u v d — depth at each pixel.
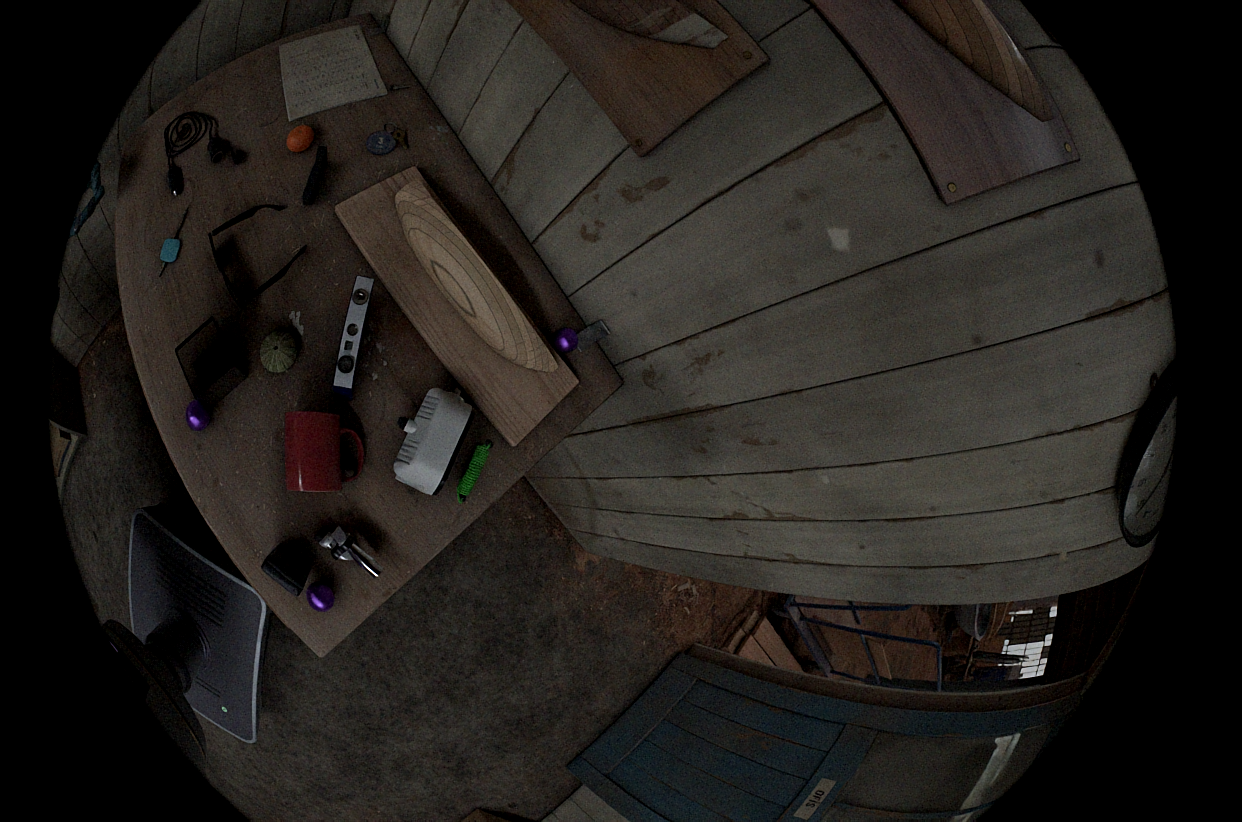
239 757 0.498
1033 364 0.289
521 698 1.319
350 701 0.952
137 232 0.280
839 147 0.334
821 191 0.378
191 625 0.520
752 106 0.366
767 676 1.409
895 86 0.242
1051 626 5.515
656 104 0.414
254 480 0.409
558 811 1.183
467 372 0.610
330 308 0.514
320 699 0.886
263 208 0.452
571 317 0.754
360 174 0.558
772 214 0.433
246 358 0.426
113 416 0.591
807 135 0.349
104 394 0.560
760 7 0.277
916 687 2.472
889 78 0.241
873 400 0.477
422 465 0.501
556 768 1.293
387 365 0.555
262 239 0.451
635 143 0.463
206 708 0.424
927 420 0.432
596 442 1.011
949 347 0.367
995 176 0.222
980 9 0.095
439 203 0.623
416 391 0.575
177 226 0.341
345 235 0.537
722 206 0.469
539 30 0.421
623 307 0.685
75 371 0.400
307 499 0.453
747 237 0.473
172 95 0.296
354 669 1.007
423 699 1.112
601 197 0.577
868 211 0.355
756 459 0.688
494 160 0.662
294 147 0.467
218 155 0.383
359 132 0.559
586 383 0.747
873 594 0.668
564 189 0.609
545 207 0.659
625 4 0.309
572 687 1.448
